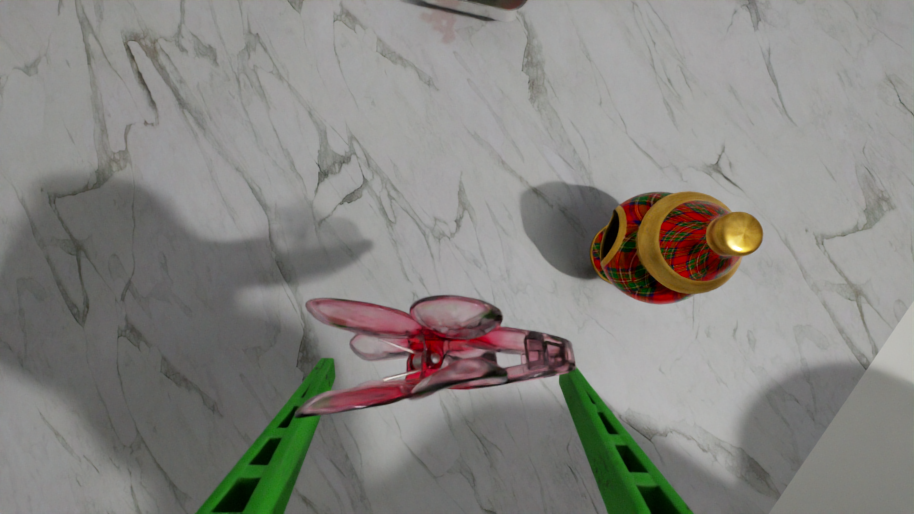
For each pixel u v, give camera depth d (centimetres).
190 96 32.1
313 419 10.3
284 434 9.0
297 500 29.4
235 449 29.8
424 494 29.2
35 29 32.9
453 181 30.9
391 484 29.3
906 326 29.4
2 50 32.9
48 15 33.0
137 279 31.1
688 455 28.9
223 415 30.1
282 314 30.5
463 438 29.4
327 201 31.1
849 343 29.2
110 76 32.4
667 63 31.2
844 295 29.4
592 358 29.6
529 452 29.2
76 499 29.9
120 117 32.1
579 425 10.4
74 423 30.3
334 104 31.7
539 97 31.3
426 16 32.1
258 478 7.9
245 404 30.1
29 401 30.6
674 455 28.9
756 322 29.5
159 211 31.4
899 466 28.7
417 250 30.6
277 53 32.2
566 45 31.5
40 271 31.3
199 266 31.0
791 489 28.8
